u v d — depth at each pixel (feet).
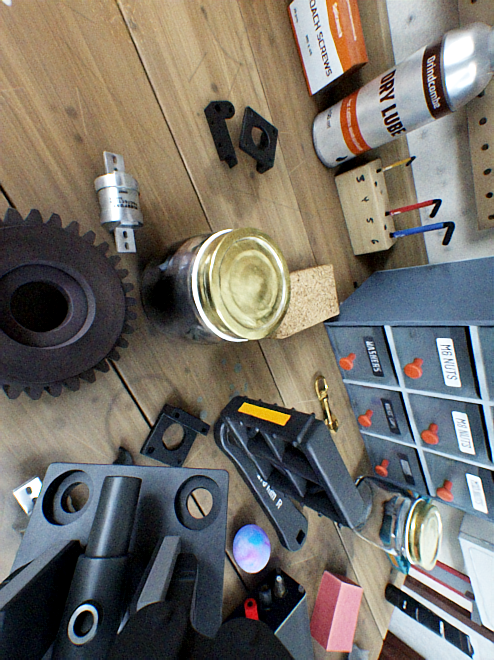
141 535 0.375
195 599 0.319
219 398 0.992
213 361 0.976
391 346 1.192
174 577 0.302
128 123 0.801
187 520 0.400
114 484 0.325
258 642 0.205
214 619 0.341
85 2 0.740
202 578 0.357
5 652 0.246
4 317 0.561
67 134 0.712
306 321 1.127
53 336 0.609
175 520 0.383
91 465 0.411
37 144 0.675
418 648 4.558
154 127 0.846
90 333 0.605
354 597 1.355
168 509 0.389
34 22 0.677
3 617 0.242
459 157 1.281
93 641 0.267
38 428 0.677
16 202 0.652
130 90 0.804
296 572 1.244
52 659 0.265
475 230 1.364
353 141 1.205
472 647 1.466
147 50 0.833
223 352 1.002
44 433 0.684
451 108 1.019
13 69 0.652
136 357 0.815
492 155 1.155
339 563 1.441
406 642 4.725
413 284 1.334
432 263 1.537
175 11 0.887
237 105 1.033
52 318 0.691
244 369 1.061
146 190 0.831
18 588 0.269
